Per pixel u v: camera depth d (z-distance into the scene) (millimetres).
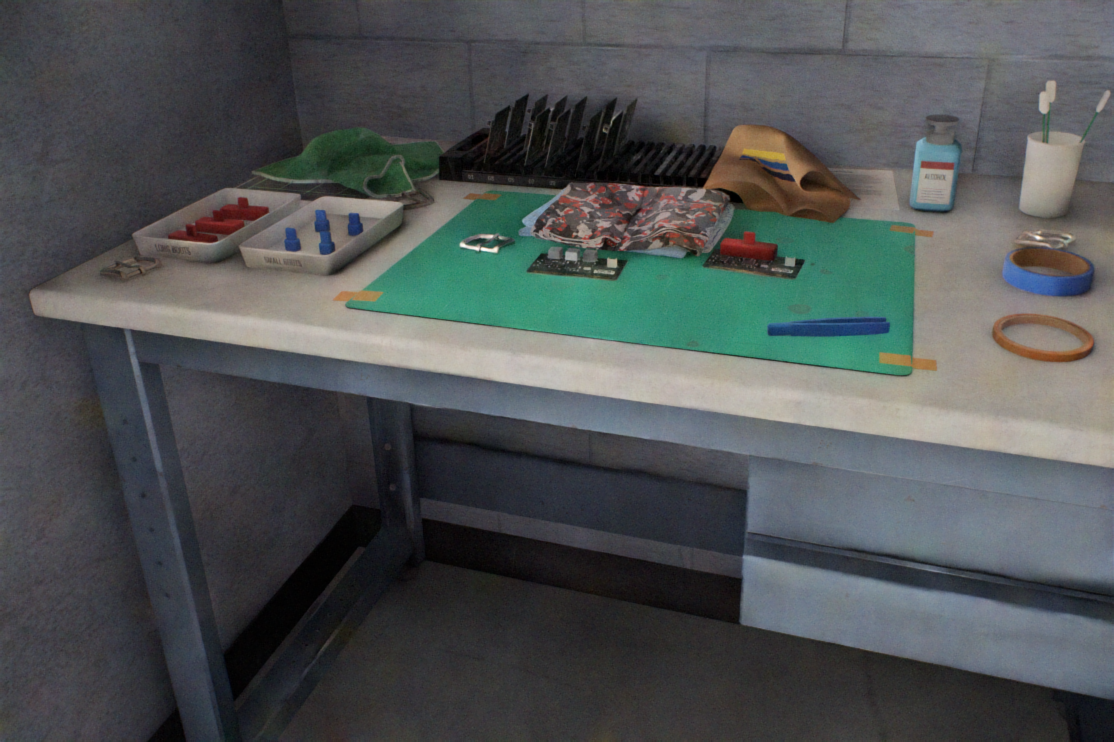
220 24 1532
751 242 1141
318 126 1754
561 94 1583
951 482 892
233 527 1704
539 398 1002
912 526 986
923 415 835
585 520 1872
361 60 1674
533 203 1352
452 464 1923
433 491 1968
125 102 1360
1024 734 1637
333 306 1063
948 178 1253
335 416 1995
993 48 1354
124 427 1219
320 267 1136
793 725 1669
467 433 1924
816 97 1456
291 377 1100
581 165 1412
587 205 1248
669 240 1149
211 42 1516
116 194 1362
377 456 1920
